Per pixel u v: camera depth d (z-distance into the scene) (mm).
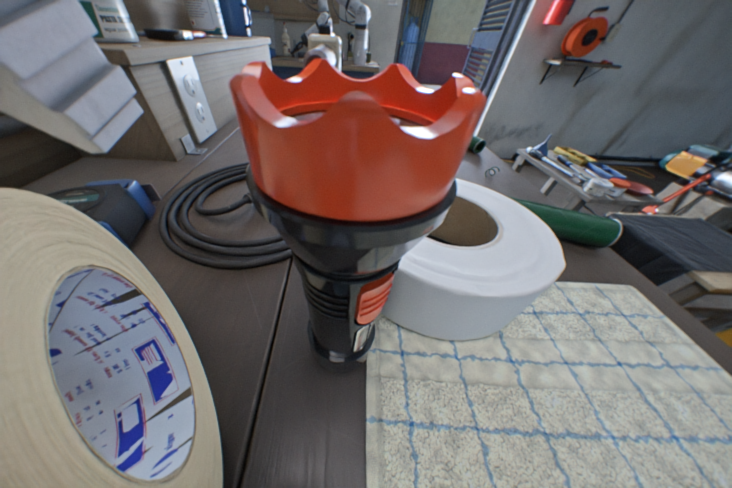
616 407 129
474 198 193
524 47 1981
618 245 849
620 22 1849
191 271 189
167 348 113
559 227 231
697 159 1634
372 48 1977
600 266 219
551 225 233
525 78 2143
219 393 128
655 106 2324
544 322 166
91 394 99
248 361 141
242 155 361
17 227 56
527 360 146
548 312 173
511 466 109
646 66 2086
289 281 187
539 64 2068
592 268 217
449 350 148
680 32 1921
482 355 147
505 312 128
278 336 153
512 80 2153
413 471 106
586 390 135
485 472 107
